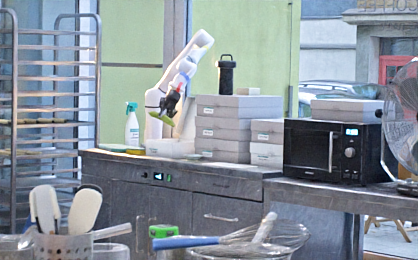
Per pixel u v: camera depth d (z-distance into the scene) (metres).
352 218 5.462
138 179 5.644
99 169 5.880
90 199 2.230
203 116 5.529
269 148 5.247
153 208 5.560
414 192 4.408
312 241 5.263
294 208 5.161
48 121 6.604
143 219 5.619
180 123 5.865
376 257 5.693
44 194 2.265
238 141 5.368
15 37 6.188
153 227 2.519
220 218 5.139
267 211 4.970
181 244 1.992
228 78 5.475
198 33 6.131
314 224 5.266
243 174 5.068
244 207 5.085
